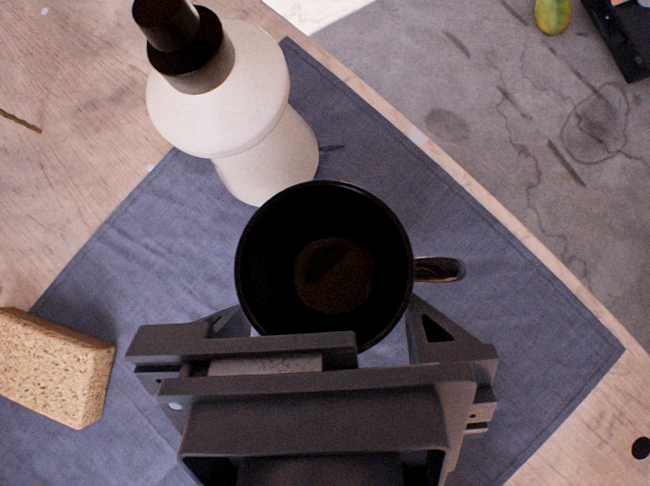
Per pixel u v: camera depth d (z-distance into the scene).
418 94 1.183
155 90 0.161
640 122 1.110
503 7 1.184
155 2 0.114
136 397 0.282
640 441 0.246
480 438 0.258
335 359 0.135
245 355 0.134
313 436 0.109
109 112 0.306
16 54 0.323
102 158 0.303
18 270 0.302
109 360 0.278
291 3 1.250
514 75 1.161
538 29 1.167
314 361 0.130
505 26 1.177
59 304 0.294
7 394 0.261
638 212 1.088
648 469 0.244
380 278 0.263
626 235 1.086
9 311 0.279
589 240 1.097
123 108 0.305
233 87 0.152
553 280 0.262
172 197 0.293
